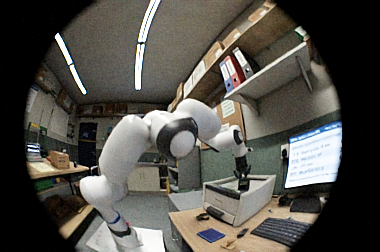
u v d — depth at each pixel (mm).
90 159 2591
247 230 211
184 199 851
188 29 1019
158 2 293
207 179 1473
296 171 245
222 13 499
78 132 2529
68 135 1945
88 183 199
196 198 862
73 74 1008
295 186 208
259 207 352
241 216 308
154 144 300
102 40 714
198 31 1053
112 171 243
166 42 1310
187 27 972
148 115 354
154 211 1679
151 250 196
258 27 228
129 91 2741
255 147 781
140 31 923
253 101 744
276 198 380
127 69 1845
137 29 851
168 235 891
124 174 268
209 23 825
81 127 2615
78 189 875
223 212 415
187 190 1419
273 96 572
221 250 138
